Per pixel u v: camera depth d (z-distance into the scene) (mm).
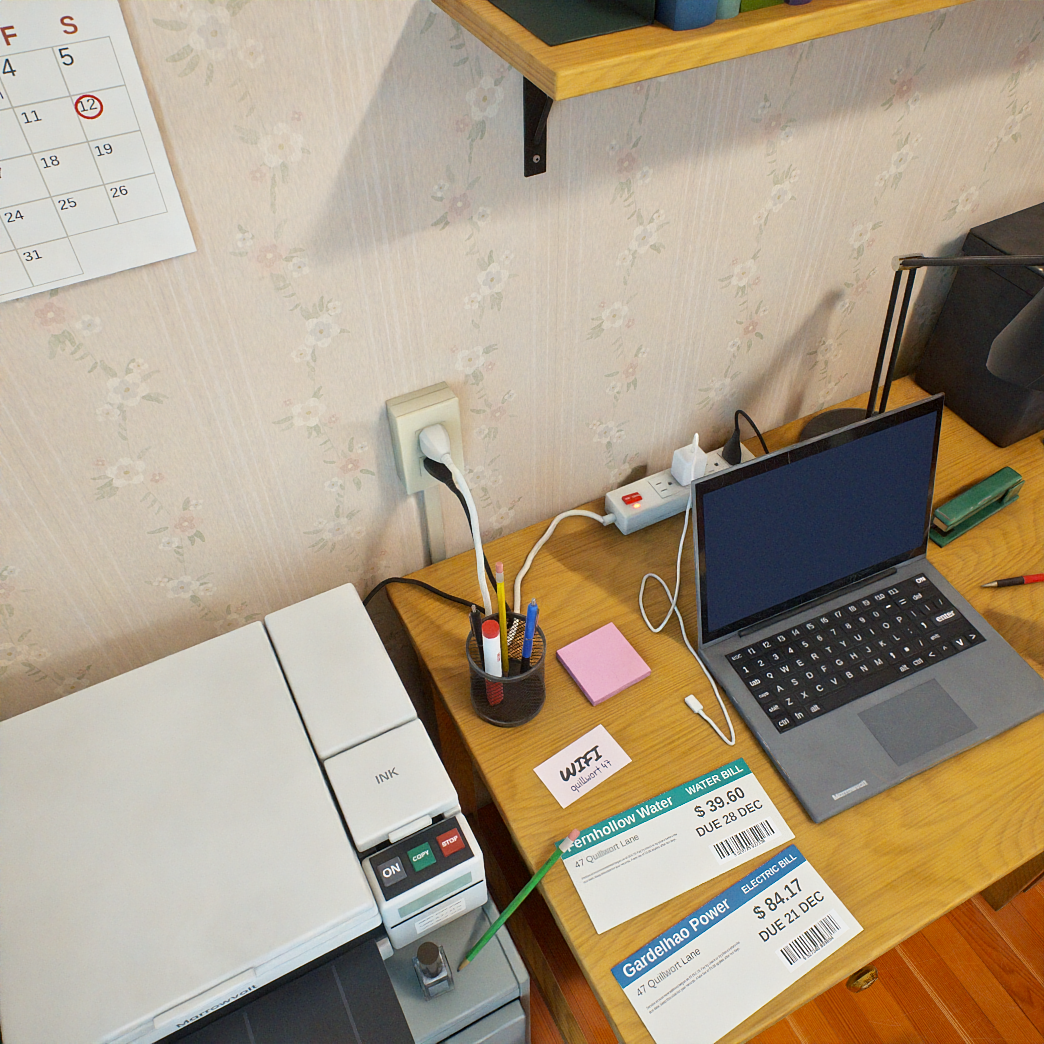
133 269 723
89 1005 703
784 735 941
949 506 1111
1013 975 1493
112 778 829
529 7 625
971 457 1229
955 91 1028
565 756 941
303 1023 774
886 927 827
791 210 1033
